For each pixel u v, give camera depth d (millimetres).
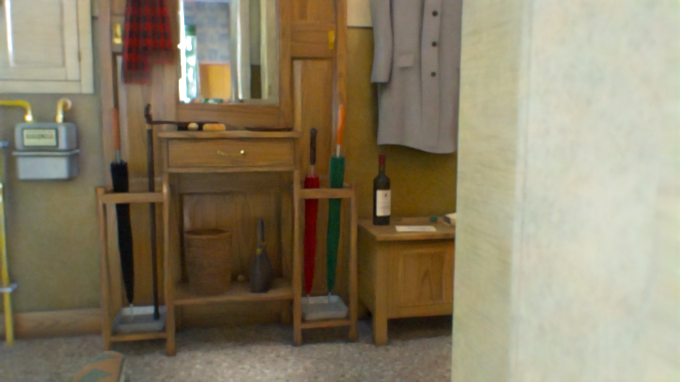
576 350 377
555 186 396
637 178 320
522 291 442
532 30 421
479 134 866
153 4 2332
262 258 2375
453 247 2420
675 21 225
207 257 2318
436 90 2519
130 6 2317
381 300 2375
